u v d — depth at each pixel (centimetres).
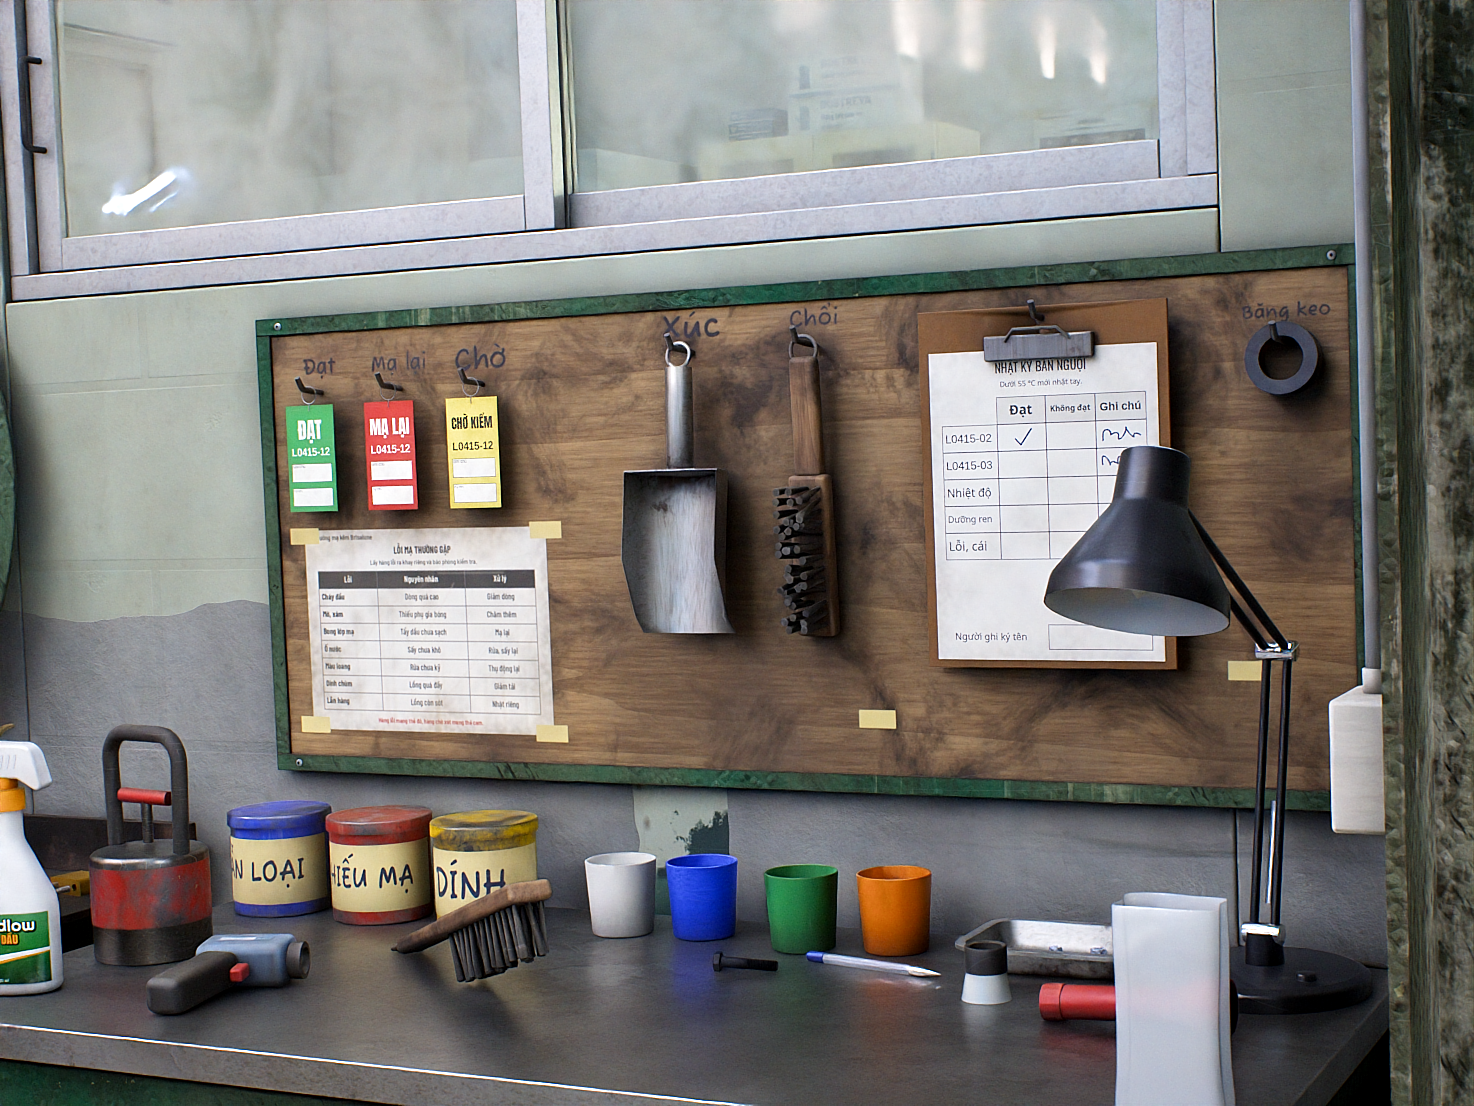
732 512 221.3
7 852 204.4
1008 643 206.4
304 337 242.6
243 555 250.2
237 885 235.8
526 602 232.4
